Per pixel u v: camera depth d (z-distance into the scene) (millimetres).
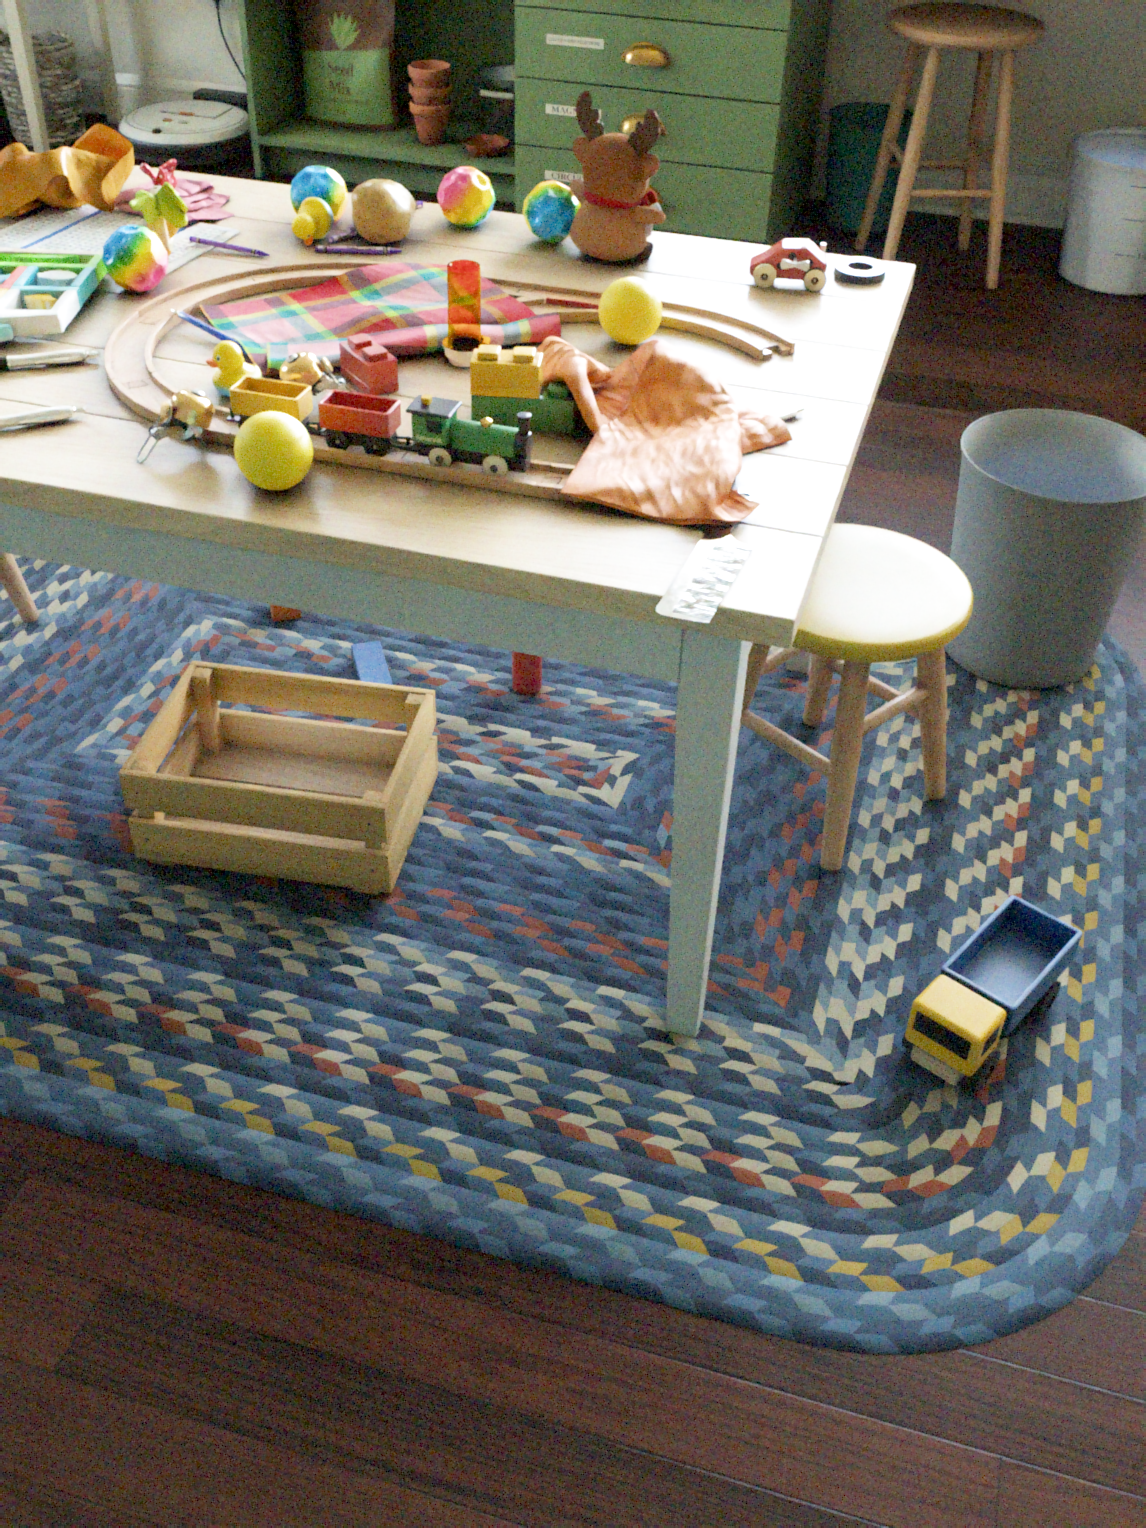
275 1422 1195
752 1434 1196
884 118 3427
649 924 1642
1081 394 2769
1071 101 3348
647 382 1392
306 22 3559
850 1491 1162
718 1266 1309
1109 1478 1175
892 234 3095
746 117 2993
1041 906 1680
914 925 1652
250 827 1732
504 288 1632
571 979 1576
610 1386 1225
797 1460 1181
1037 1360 1252
